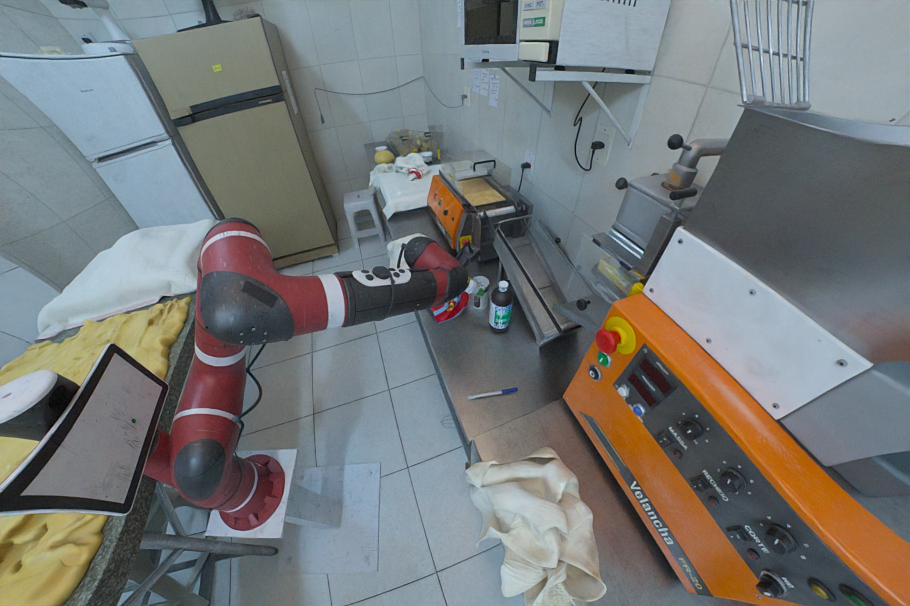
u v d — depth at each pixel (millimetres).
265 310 338
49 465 267
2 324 1106
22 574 383
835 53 334
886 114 312
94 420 329
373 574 994
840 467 215
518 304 1019
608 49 539
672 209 361
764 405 276
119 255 892
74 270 1502
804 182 198
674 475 362
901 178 147
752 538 254
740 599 277
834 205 182
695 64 531
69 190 1420
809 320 220
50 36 1267
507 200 1145
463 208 1058
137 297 929
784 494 220
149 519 889
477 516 1150
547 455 523
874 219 163
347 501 1180
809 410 233
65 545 403
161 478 437
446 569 1011
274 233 2152
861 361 186
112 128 1291
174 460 436
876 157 154
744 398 289
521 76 1137
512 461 562
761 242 249
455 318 977
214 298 312
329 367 1707
